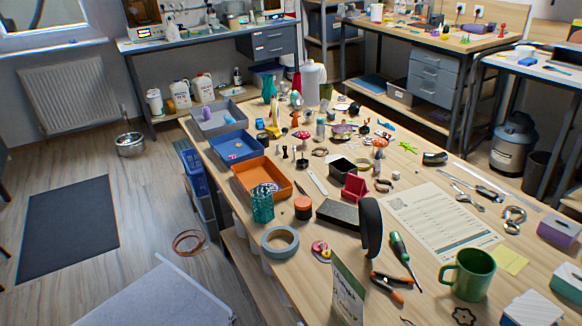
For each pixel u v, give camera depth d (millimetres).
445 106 2781
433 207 1088
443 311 796
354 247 971
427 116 3160
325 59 4099
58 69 3245
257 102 1851
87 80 3393
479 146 3070
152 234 2379
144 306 1909
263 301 1639
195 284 2007
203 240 2305
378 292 847
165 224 2456
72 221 2531
